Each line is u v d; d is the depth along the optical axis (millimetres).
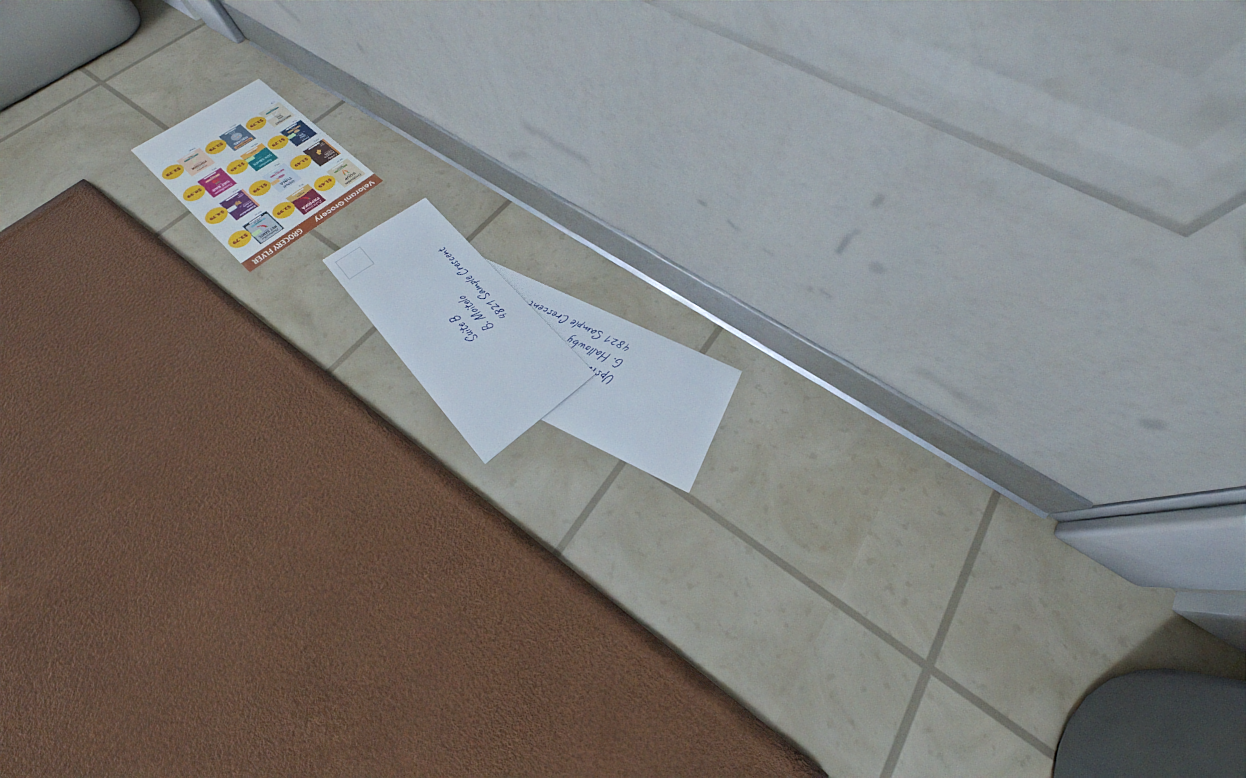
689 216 297
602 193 334
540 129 320
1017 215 182
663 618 289
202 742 258
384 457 321
